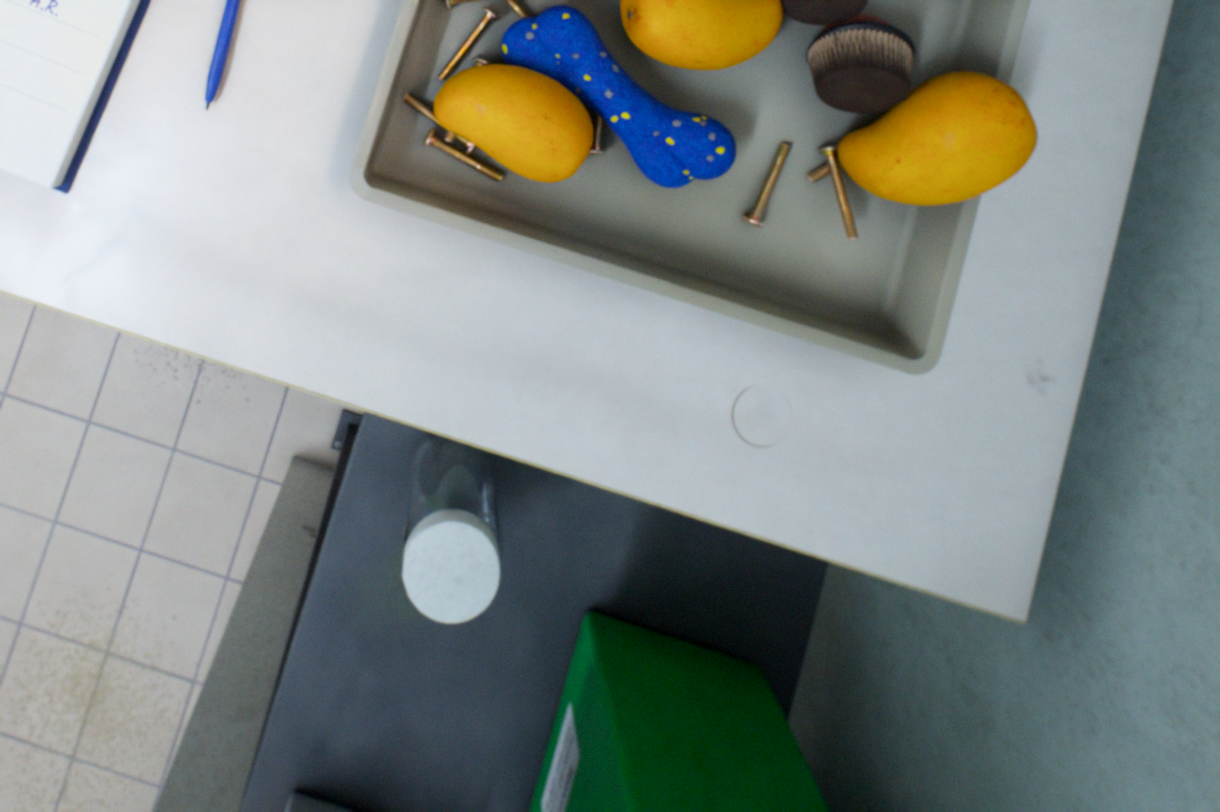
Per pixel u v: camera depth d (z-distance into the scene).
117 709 1.278
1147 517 0.424
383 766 0.602
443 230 0.465
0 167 0.450
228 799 0.736
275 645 0.924
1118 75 0.475
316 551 0.983
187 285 0.461
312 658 0.608
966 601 0.449
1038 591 0.473
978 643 0.502
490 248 0.464
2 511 1.302
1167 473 0.421
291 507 1.179
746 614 0.613
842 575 0.644
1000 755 0.464
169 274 0.461
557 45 0.425
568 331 0.460
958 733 0.496
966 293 0.464
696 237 0.461
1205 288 0.431
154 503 1.305
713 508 0.453
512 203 0.462
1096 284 0.465
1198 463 0.408
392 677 0.607
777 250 0.461
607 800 0.479
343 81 0.471
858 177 0.430
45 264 0.461
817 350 0.460
